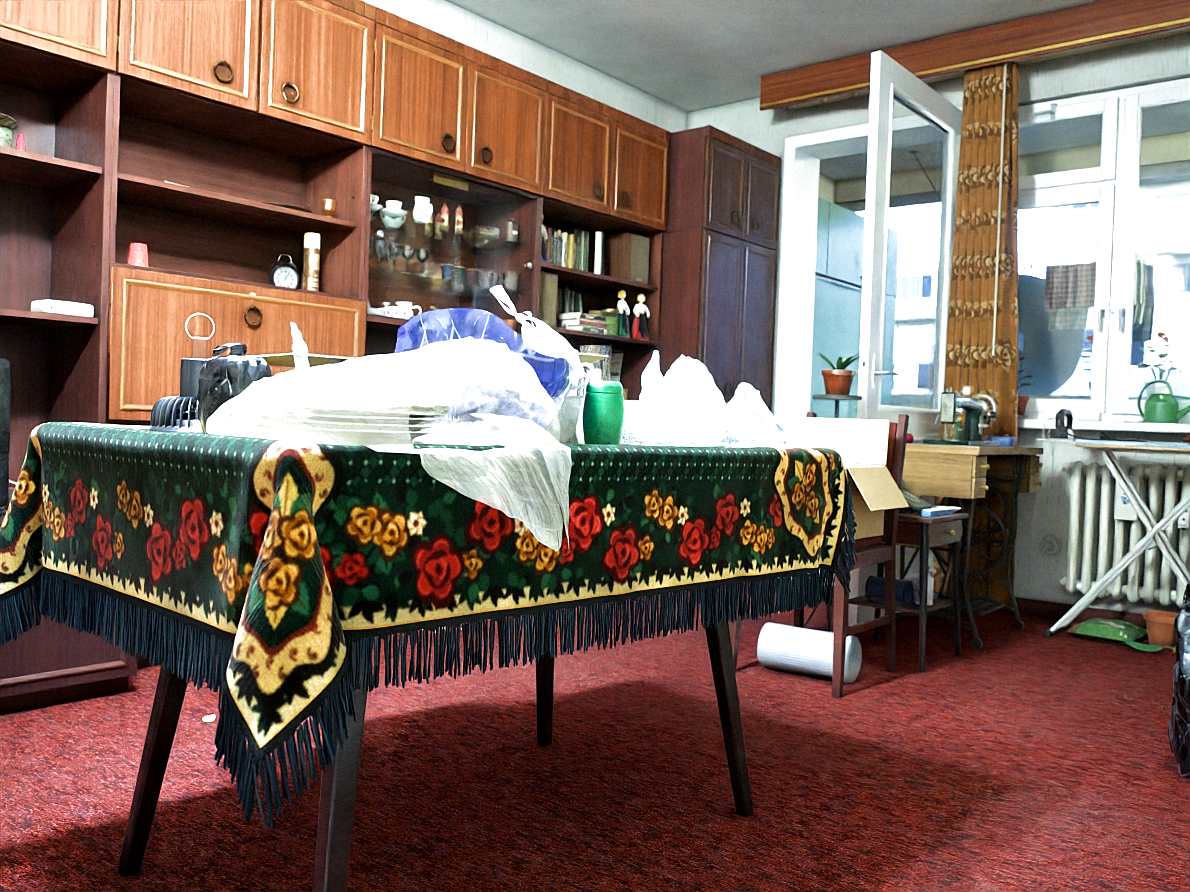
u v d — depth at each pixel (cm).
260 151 359.4
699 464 164.4
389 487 118.6
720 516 170.2
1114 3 397.0
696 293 476.6
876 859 182.8
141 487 133.3
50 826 183.5
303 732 104.6
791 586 189.2
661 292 489.7
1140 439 416.2
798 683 308.7
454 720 258.3
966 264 442.1
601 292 503.8
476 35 440.3
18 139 289.4
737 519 174.2
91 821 186.6
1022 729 267.7
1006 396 430.5
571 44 470.4
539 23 446.8
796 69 490.3
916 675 324.1
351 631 116.9
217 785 207.2
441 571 125.3
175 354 298.3
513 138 403.8
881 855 184.6
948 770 232.9
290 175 369.3
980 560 437.0
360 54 344.7
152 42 288.6
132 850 165.4
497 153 397.3
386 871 171.0
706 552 167.6
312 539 108.8
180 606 125.7
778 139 529.3
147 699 266.2
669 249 487.1
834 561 202.9
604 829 192.2
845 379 362.2
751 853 183.6
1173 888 174.4
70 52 271.2
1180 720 235.6
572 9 430.3
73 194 295.6
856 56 469.6
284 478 108.8
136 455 133.4
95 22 275.9
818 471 194.9
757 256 511.4
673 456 159.3
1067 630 397.2
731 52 473.1
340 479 113.9
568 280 465.3
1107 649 374.4
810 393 587.2
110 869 167.5
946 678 321.4
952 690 306.5
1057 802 214.5
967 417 406.5
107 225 283.0
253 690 104.3
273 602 105.7
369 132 349.1
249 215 336.2
